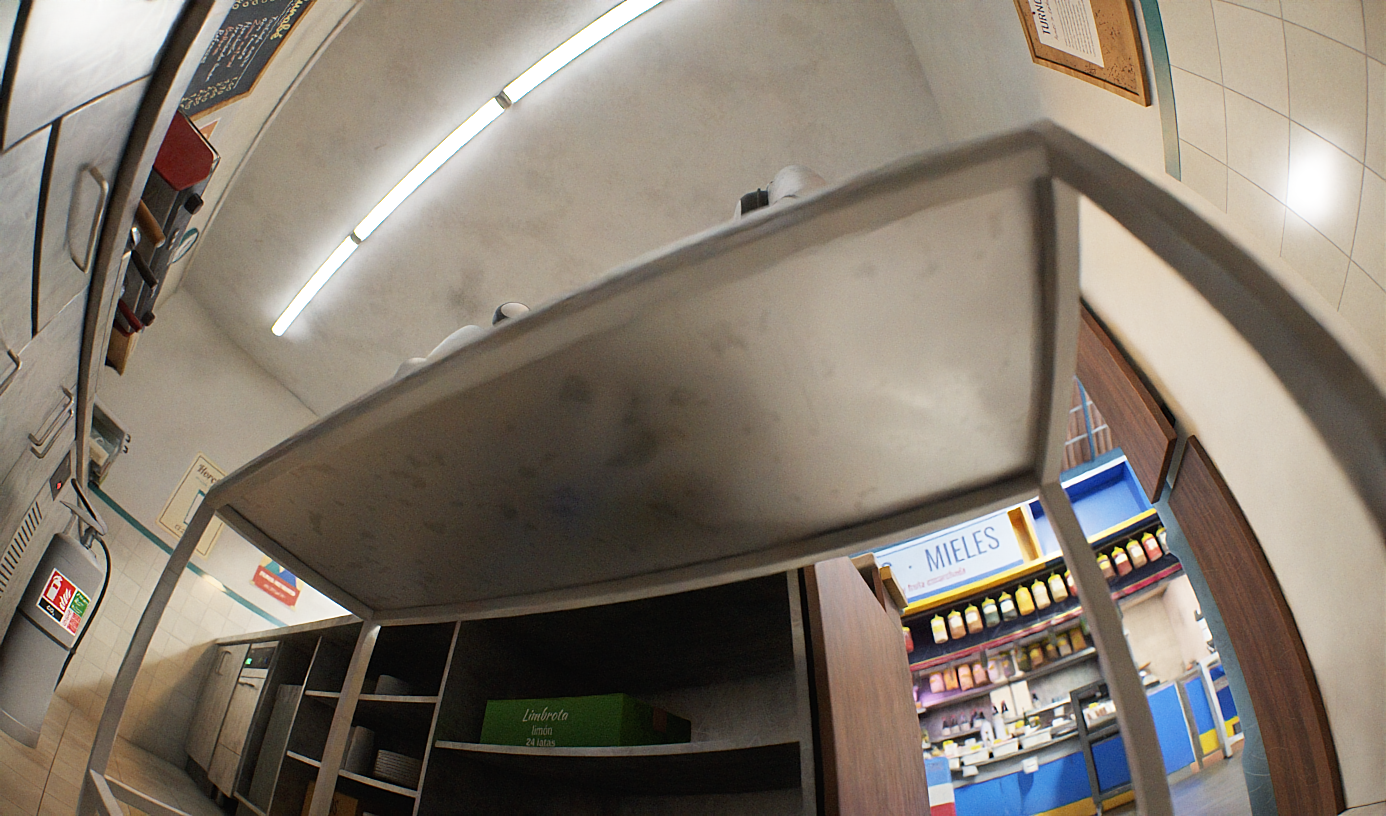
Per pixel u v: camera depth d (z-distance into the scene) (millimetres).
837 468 544
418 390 453
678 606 1068
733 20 1816
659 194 2391
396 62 1902
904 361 442
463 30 1829
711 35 1867
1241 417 687
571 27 1848
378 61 1887
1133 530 3656
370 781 946
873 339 427
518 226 2519
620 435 520
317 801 616
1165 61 517
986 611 4130
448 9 1755
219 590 2384
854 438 511
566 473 566
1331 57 168
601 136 2198
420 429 529
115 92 278
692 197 2396
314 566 812
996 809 3009
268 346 3091
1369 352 276
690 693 1471
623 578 724
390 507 641
